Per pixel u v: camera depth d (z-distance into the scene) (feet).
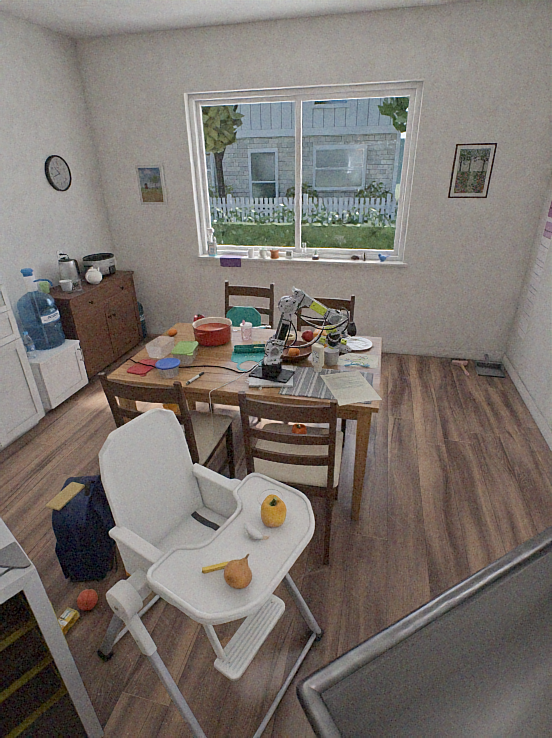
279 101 11.657
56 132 11.478
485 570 3.994
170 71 11.588
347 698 3.347
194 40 11.126
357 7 9.756
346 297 13.242
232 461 7.980
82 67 12.080
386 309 13.109
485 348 12.916
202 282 14.194
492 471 8.420
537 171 10.620
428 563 6.525
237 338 8.567
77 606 5.978
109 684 5.074
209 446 6.820
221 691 4.988
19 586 3.295
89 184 12.938
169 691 4.015
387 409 10.576
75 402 11.127
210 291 14.272
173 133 12.291
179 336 8.716
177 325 9.311
